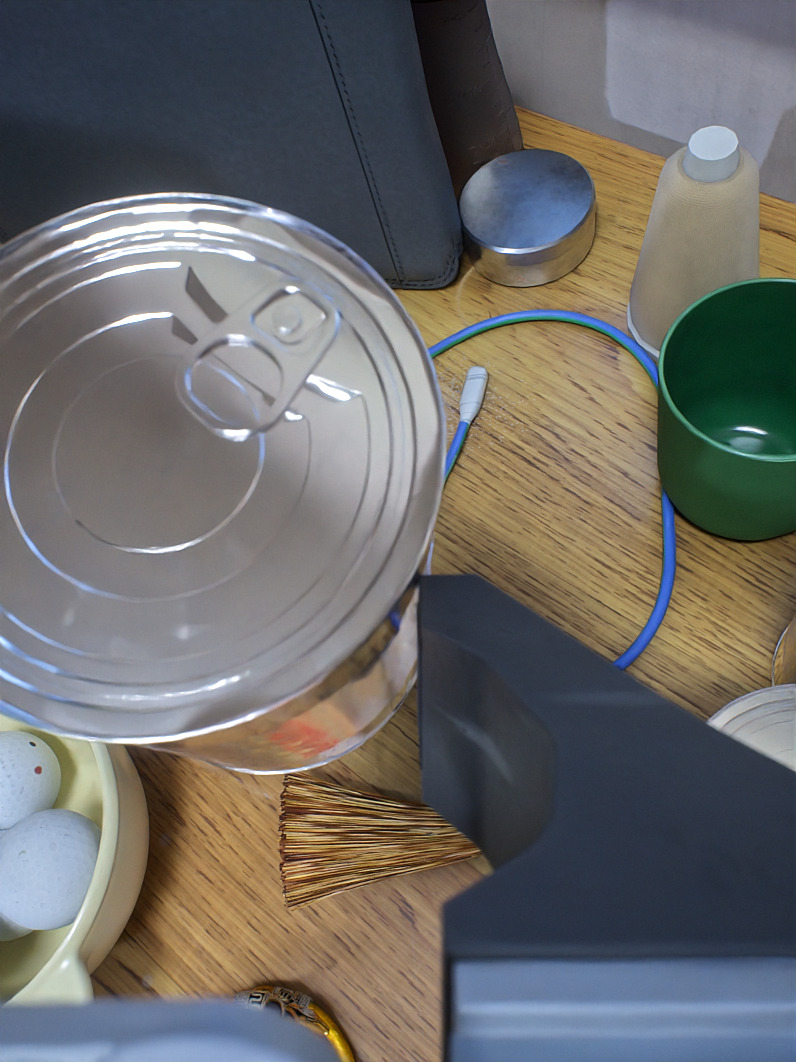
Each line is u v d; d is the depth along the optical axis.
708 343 0.376
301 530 0.118
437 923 0.360
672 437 0.349
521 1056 0.055
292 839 0.357
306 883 0.349
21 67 0.405
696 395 0.405
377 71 0.374
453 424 0.457
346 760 0.396
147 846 0.366
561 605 0.405
